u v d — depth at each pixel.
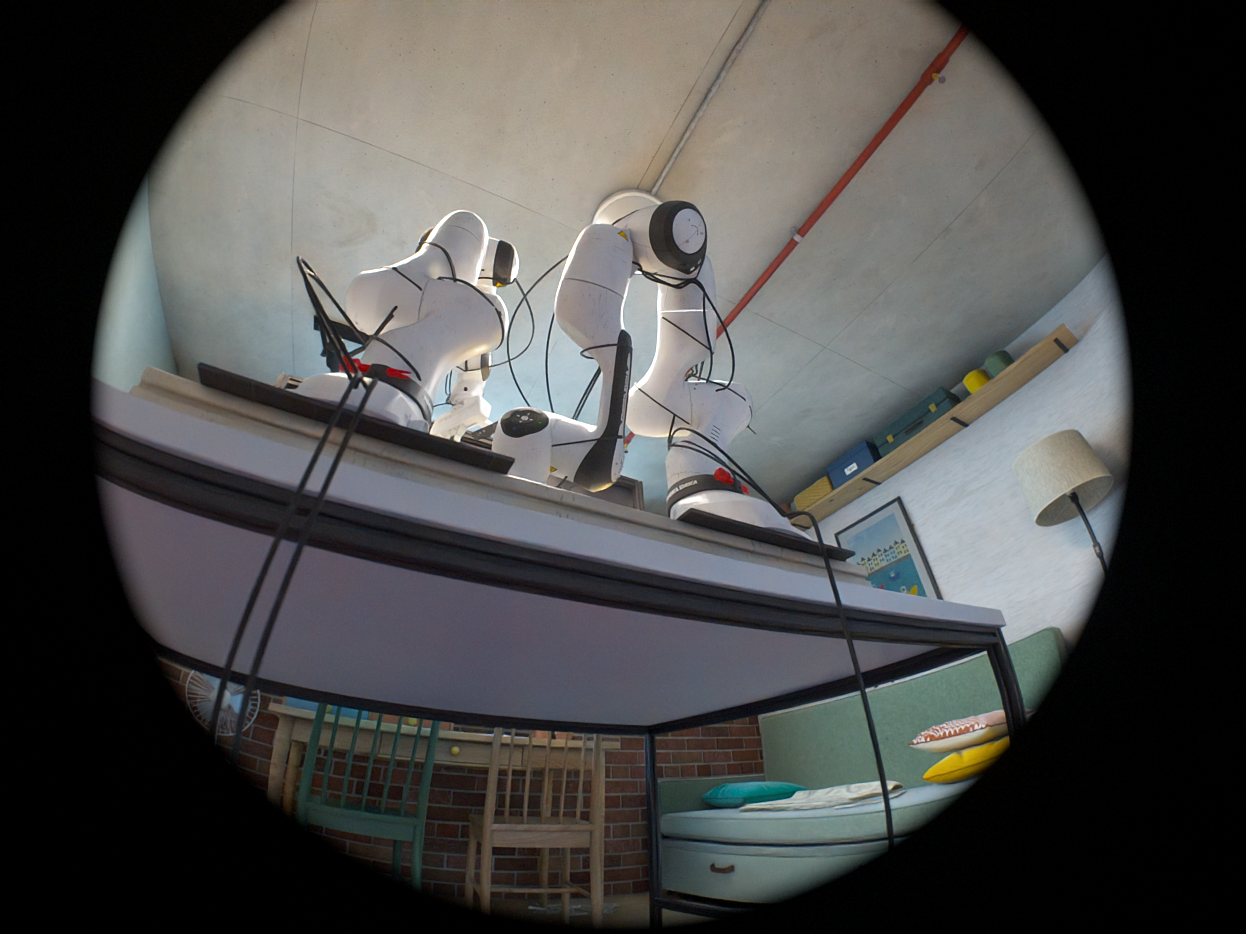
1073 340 1.836
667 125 1.482
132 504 0.382
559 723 1.425
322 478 0.357
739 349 2.232
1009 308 2.019
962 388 2.389
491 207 1.693
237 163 1.497
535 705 1.168
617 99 1.420
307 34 1.205
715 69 1.349
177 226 1.654
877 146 1.439
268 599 0.564
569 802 2.177
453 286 0.691
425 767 1.315
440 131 1.480
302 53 1.249
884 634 0.583
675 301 0.805
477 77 1.358
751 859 1.554
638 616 0.577
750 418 0.865
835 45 1.275
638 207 1.635
